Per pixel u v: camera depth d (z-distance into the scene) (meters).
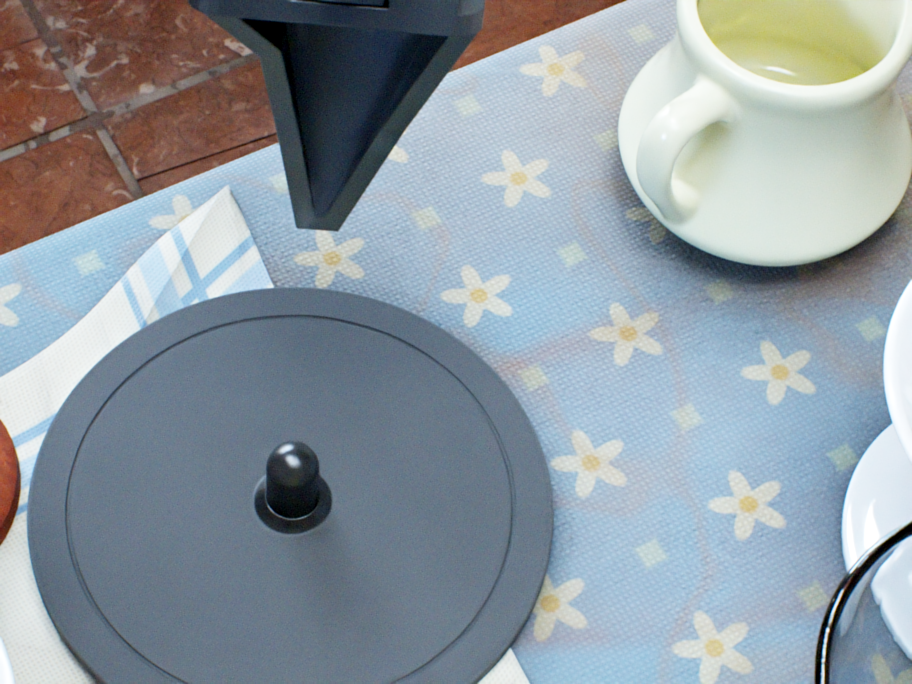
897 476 0.613
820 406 0.632
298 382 0.622
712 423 0.628
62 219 1.739
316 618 0.580
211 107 1.808
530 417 0.627
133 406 0.613
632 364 0.638
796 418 0.630
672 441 0.624
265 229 0.661
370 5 0.427
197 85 1.821
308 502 0.589
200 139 1.789
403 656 0.575
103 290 0.646
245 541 0.592
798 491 0.616
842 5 0.645
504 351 0.639
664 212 0.630
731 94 0.600
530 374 0.635
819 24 0.661
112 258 0.653
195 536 0.591
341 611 0.582
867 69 0.662
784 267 0.660
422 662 0.575
